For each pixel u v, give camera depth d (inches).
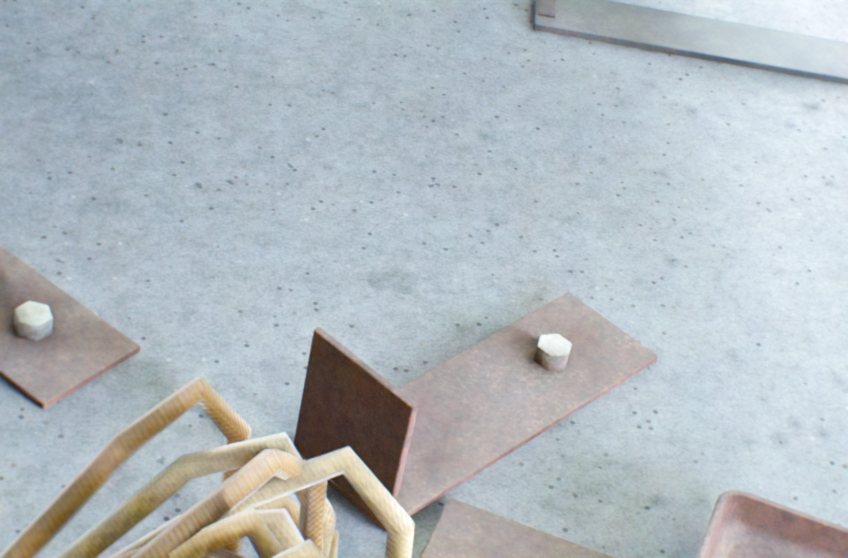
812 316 42.78
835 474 39.21
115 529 25.33
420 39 48.25
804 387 41.00
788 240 44.65
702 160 46.41
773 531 37.23
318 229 42.24
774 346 41.82
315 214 42.60
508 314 41.19
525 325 40.78
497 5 49.95
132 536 35.08
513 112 46.61
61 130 43.32
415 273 41.69
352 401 35.35
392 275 41.52
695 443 39.22
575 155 45.74
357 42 47.71
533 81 47.70
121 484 35.95
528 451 38.29
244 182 43.02
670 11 50.69
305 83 46.11
